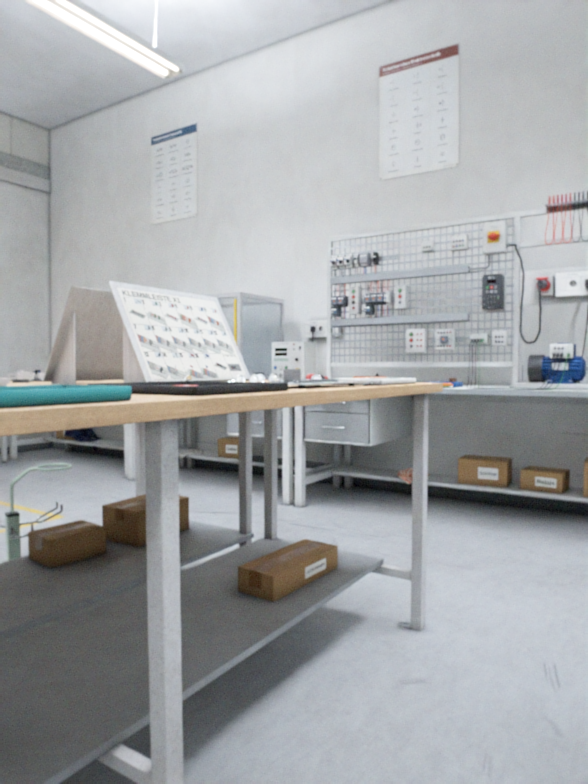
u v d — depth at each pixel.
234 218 4.950
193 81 5.152
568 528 3.220
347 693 1.582
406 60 4.047
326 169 4.440
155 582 0.940
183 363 1.673
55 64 4.944
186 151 5.219
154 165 5.448
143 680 1.246
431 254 4.011
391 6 4.095
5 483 4.469
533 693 1.571
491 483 3.515
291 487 3.810
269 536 2.299
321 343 4.523
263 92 4.737
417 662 1.751
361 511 3.631
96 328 1.830
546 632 1.942
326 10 4.209
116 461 5.564
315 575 1.854
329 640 1.898
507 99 3.689
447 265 3.559
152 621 0.948
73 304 1.716
